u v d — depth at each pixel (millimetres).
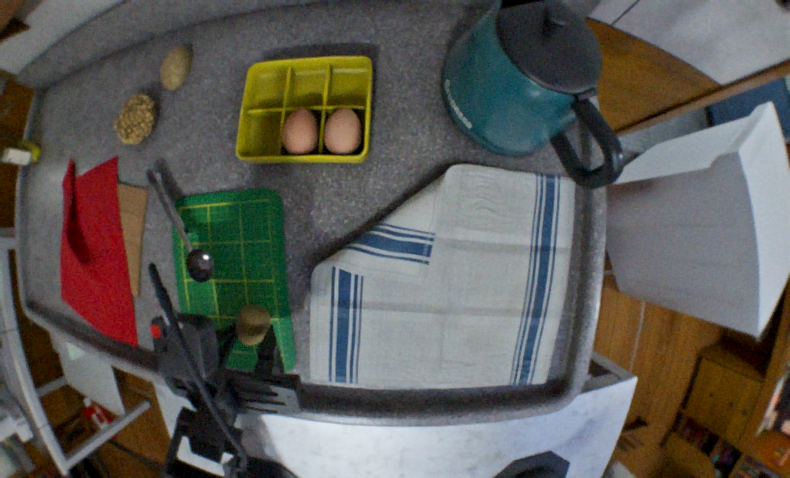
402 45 354
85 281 353
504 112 264
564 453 447
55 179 354
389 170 354
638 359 1274
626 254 1120
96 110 354
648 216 898
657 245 891
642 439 992
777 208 397
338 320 353
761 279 398
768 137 396
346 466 447
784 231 396
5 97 455
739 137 453
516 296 353
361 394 354
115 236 349
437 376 353
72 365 1041
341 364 353
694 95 422
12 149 259
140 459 1271
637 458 848
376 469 447
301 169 354
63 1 170
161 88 354
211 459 171
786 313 539
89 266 331
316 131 323
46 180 354
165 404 447
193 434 157
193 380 168
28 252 354
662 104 524
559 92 215
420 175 354
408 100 354
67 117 354
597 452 447
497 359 353
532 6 211
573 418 447
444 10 354
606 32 349
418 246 350
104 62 354
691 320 1274
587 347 324
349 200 354
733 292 524
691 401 1162
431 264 353
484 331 353
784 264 396
